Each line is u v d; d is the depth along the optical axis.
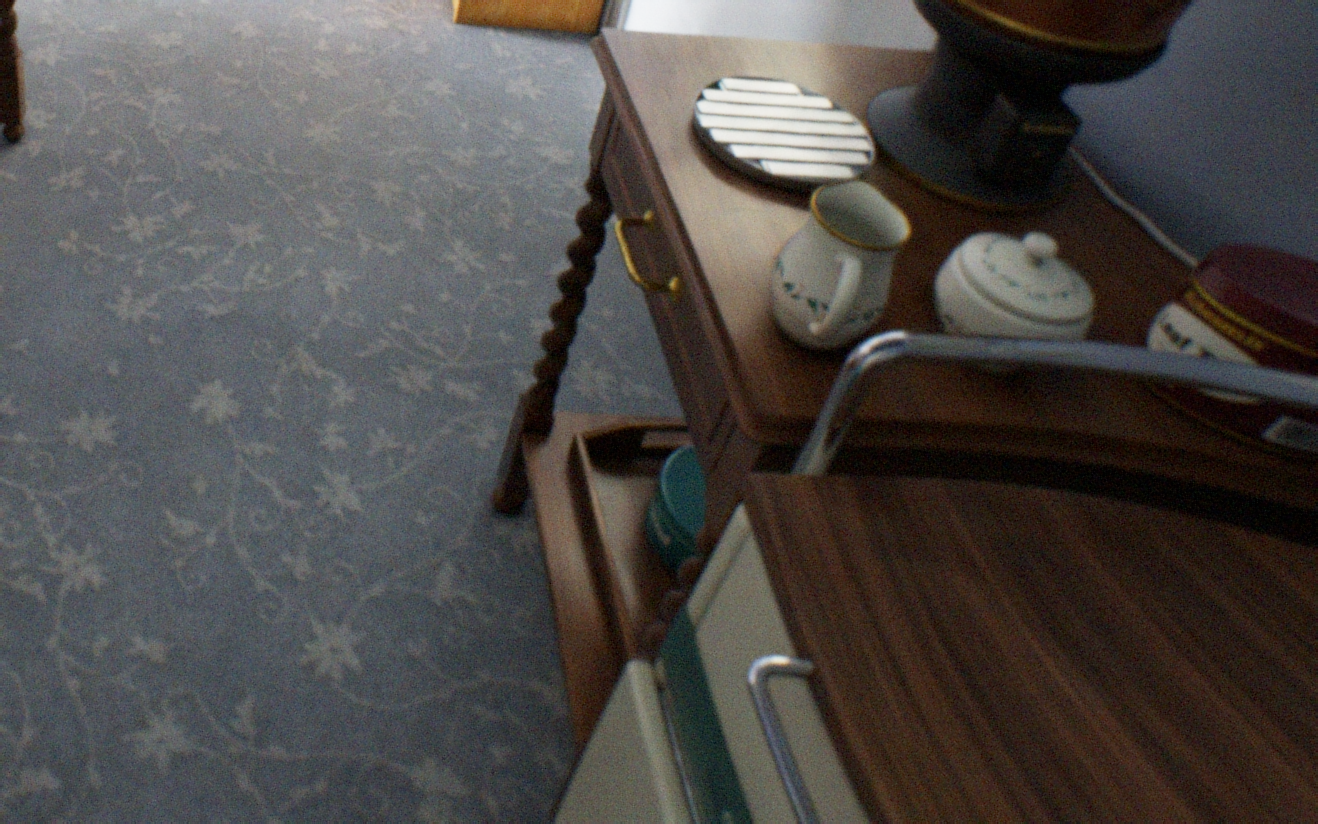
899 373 0.760
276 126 2.203
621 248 0.976
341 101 2.290
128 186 2.022
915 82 1.087
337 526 1.467
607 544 1.227
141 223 1.941
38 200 1.976
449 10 2.633
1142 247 0.891
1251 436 0.732
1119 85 1.011
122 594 1.365
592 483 1.296
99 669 1.280
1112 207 0.933
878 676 0.557
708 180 0.936
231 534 1.447
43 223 1.926
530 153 2.182
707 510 0.834
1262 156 0.886
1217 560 0.641
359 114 2.255
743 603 0.653
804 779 0.577
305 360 1.705
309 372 1.686
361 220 1.984
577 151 2.197
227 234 1.931
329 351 1.723
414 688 1.283
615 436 1.349
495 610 1.374
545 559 1.247
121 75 2.319
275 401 1.636
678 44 1.121
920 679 0.558
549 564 1.239
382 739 1.229
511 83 2.386
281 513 1.478
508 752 1.223
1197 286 0.733
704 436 0.853
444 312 1.808
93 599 1.356
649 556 1.243
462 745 1.227
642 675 0.766
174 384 1.651
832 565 0.607
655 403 1.672
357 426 1.607
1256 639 0.610
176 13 2.543
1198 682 0.586
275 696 1.266
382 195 2.046
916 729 0.539
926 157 0.949
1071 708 0.561
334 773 1.195
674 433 1.405
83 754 1.195
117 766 1.187
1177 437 0.733
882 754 0.528
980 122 0.924
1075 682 0.571
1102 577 0.619
